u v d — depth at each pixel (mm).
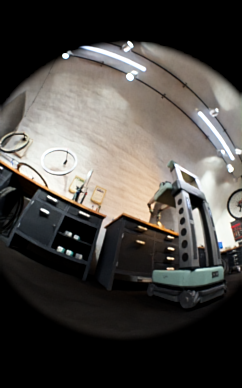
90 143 2130
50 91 1534
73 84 1559
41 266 701
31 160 1695
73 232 1550
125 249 1020
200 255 1907
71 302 305
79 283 690
